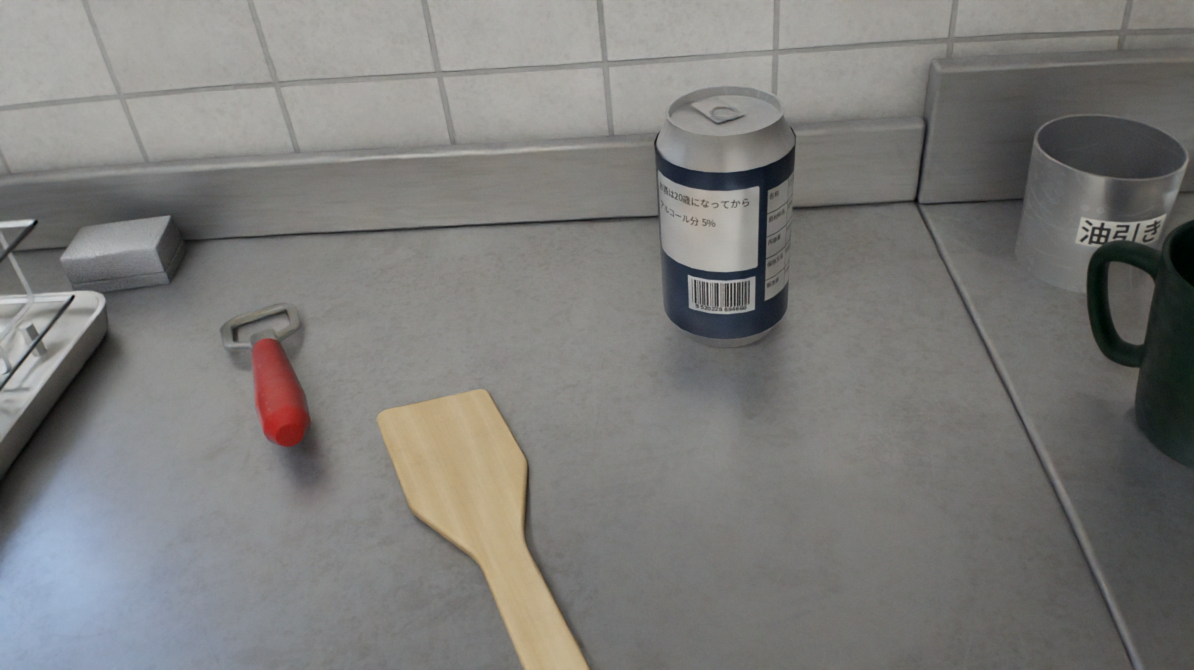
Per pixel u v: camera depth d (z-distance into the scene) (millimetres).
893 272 546
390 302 563
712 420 454
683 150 433
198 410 494
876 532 391
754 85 575
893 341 493
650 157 593
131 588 398
